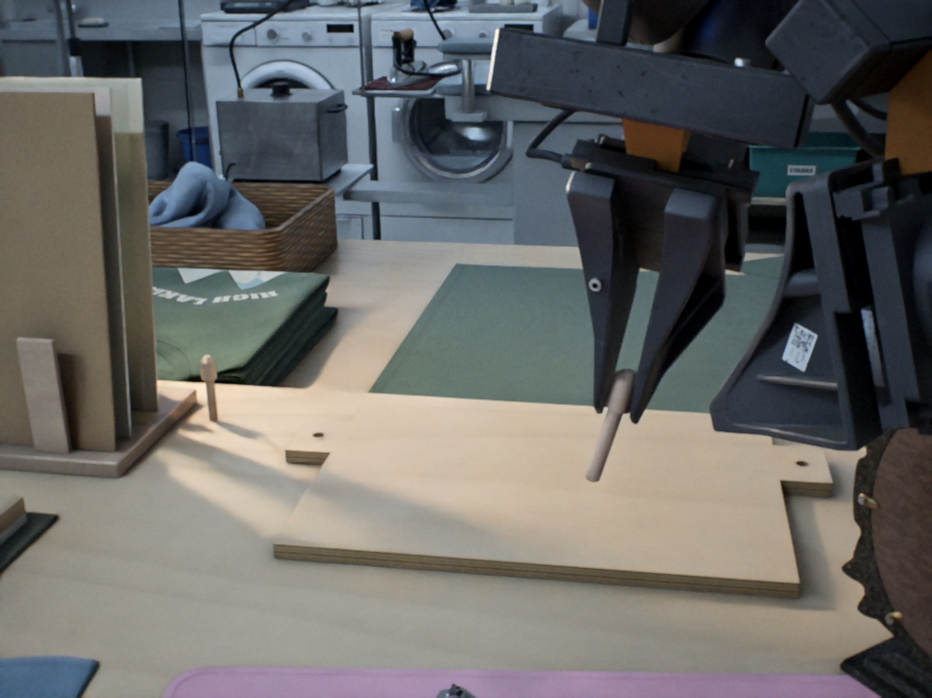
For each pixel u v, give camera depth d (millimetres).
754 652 649
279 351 1267
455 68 4342
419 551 737
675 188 462
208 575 735
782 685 617
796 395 435
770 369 441
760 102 404
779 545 737
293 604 702
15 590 722
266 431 944
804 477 826
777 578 700
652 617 683
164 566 746
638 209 496
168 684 626
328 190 1719
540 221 3018
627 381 524
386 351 1341
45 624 686
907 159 393
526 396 1195
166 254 1532
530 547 739
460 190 3114
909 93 385
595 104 427
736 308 1457
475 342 1353
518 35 433
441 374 1258
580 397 1191
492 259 1704
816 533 774
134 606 703
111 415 872
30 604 706
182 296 1372
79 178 834
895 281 381
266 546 768
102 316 855
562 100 432
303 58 4485
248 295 1365
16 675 633
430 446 885
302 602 704
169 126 5578
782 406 441
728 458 857
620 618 682
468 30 4321
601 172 474
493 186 3156
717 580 704
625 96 422
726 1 511
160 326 1265
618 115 426
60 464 871
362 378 1262
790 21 358
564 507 789
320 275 1419
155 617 691
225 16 4479
